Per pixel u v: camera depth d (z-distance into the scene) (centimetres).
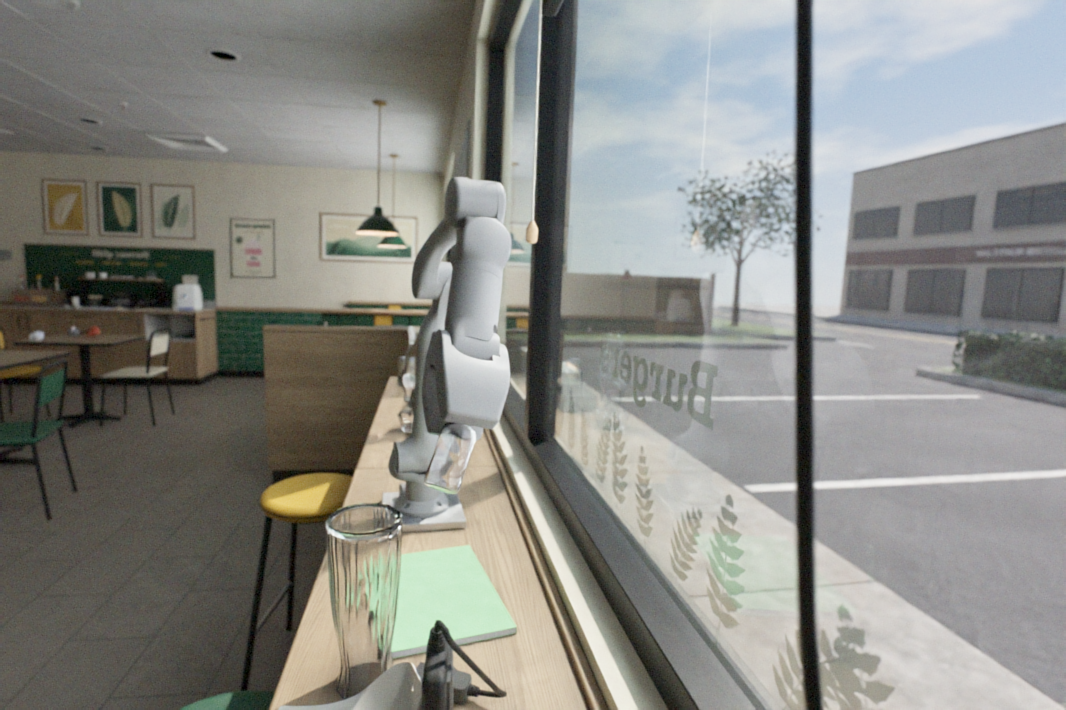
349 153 583.9
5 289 623.2
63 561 239.4
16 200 613.3
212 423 471.2
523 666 62.9
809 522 24.1
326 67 339.7
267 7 262.8
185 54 322.6
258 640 194.3
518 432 142.3
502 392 58.5
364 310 506.1
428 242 85.3
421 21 274.4
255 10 266.1
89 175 622.8
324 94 391.8
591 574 78.4
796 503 24.6
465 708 56.2
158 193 637.2
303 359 333.8
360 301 681.4
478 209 68.8
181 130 501.6
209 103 418.1
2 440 266.8
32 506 292.8
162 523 281.1
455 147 409.6
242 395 582.6
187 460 376.8
